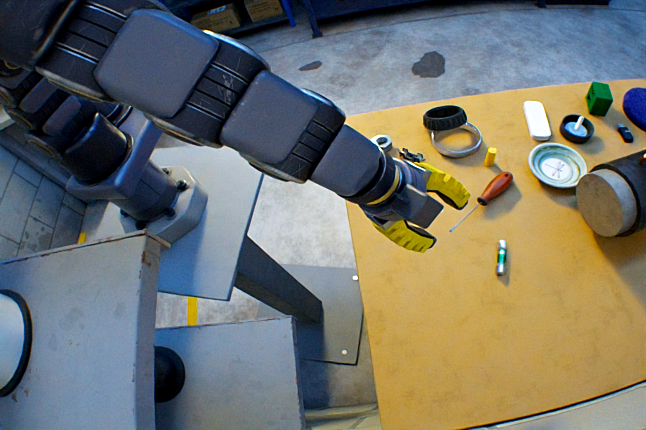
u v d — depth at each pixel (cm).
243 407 45.4
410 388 42.5
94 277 22.1
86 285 21.9
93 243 23.6
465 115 57.8
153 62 13.2
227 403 46.1
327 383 135.7
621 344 37.9
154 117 15.1
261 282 93.8
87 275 22.3
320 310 150.1
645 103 51.9
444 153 57.8
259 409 44.9
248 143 17.0
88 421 17.1
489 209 52.1
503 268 46.1
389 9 256.3
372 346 46.3
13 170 161.3
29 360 20.0
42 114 34.8
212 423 45.0
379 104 203.0
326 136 19.4
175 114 15.0
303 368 140.7
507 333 43.0
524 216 50.2
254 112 16.4
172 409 47.0
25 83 30.1
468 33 222.5
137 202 53.2
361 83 215.4
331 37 249.4
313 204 178.5
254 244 89.4
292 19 262.4
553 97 59.8
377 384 43.6
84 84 12.4
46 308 21.8
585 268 44.3
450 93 196.5
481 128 59.6
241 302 161.0
